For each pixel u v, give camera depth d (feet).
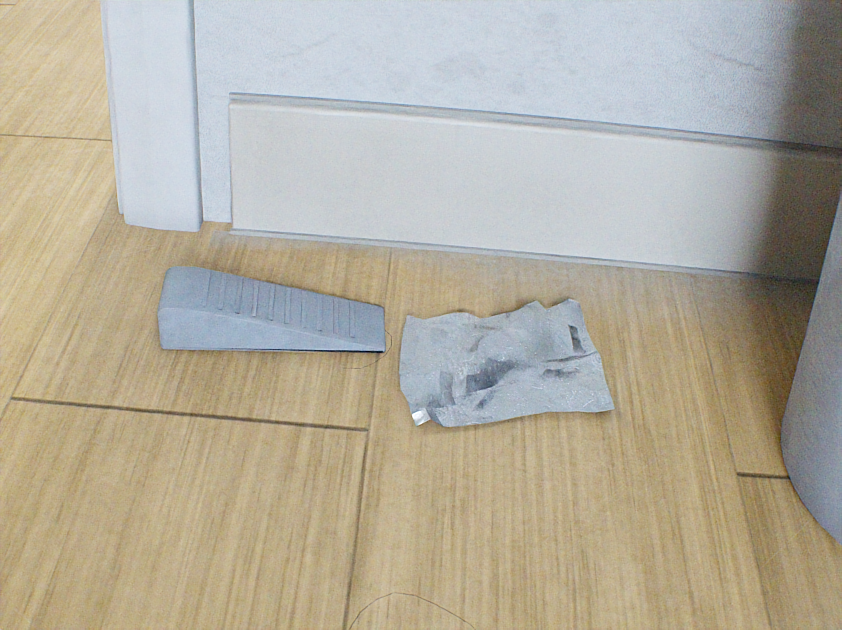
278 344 2.014
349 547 1.679
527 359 2.023
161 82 2.109
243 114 2.155
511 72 2.103
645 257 2.307
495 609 1.603
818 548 1.724
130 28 2.044
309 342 2.014
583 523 1.744
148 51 2.069
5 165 2.506
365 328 2.063
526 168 2.194
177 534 1.678
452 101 2.150
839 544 1.733
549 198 2.233
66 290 2.141
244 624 1.556
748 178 2.171
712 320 2.185
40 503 1.707
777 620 1.608
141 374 1.960
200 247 2.280
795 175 2.158
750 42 2.026
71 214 2.355
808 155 2.135
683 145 2.137
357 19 2.054
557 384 1.993
